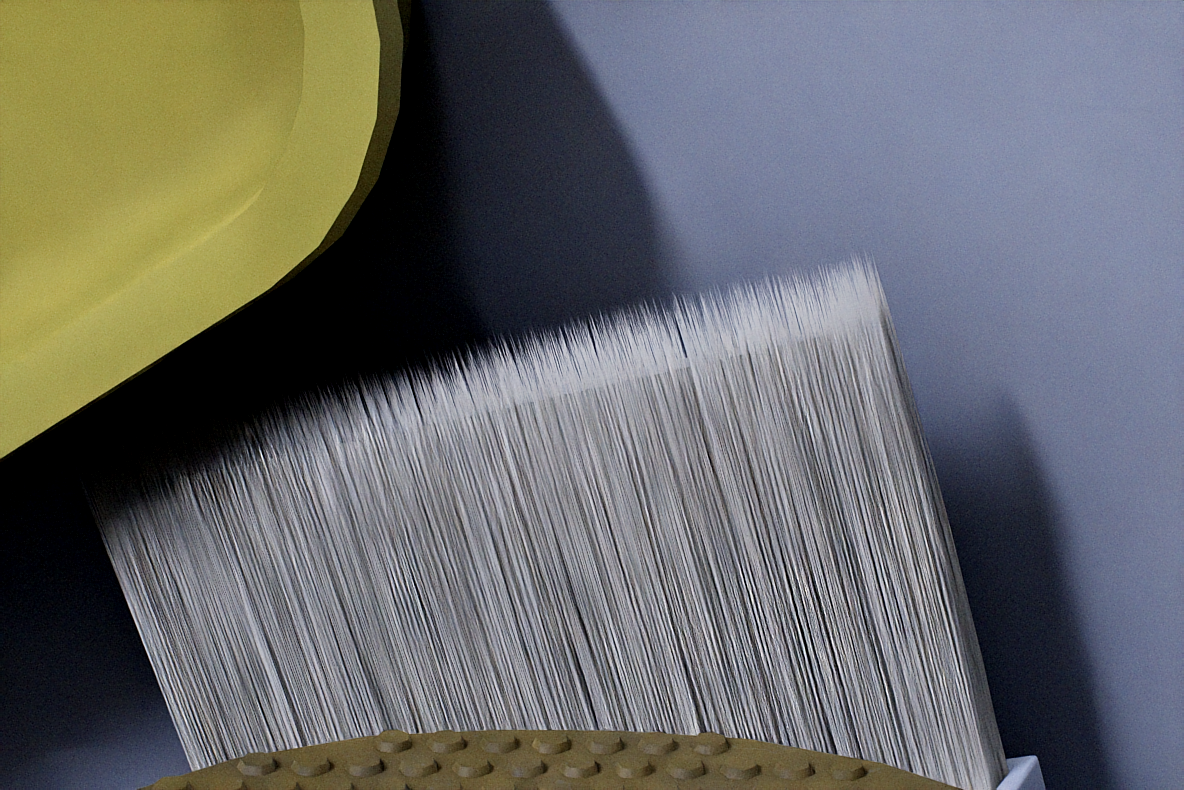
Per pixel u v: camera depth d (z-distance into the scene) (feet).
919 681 0.937
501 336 1.034
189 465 1.015
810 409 0.928
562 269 1.020
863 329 0.916
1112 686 0.979
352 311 1.053
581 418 0.954
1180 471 0.955
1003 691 0.993
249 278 0.949
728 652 0.955
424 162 1.031
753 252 0.993
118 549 1.036
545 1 1.001
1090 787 0.989
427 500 0.979
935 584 0.928
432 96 1.024
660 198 1.001
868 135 0.969
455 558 0.982
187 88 1.047
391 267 1.044
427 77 1.023
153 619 1.037
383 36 0.916
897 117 0.965
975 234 0.963
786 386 0.927
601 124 1.003
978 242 0.963
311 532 0.999
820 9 0.966
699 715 0.964
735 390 0.936
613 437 0.951
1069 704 0.985
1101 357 0.956
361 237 1.046
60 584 1.124
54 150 1.073
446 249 1.034
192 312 0.960
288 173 0.936
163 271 0.960
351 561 0.998
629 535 0.959
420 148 1.030
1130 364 0.953
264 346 1.069
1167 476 0.957
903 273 0.975
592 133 1.005
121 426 1.038
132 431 1.035
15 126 1.077
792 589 0.942
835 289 0.918
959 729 0.937
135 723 1.125
